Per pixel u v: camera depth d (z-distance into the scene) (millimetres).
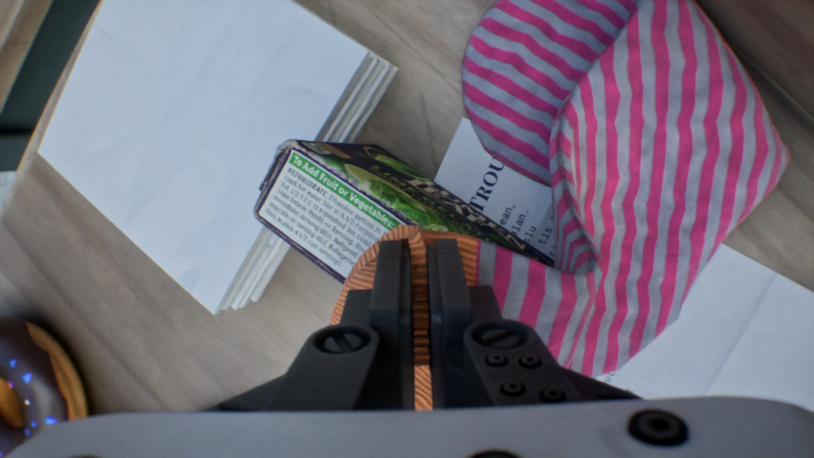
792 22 127
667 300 191
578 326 139
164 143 216
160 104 215
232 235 212
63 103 230
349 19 221
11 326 270
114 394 285
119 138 223
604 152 185
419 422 57
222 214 212
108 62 220
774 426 51
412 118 219
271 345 251
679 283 189
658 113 173
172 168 217
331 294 239
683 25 157
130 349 277
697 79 162
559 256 167
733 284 192
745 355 193
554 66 194
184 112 212
